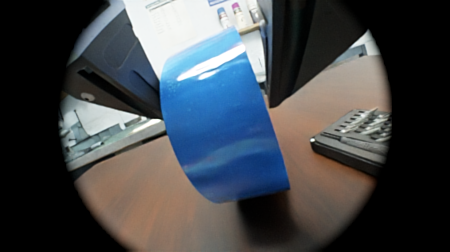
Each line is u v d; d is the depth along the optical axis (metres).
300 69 0.052
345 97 0.227
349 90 0.247
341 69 0.425
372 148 0.091
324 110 0.216
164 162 0.267
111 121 1.208
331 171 0.109
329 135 0.132
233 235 0.092
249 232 0.090
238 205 0.116
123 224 0.136
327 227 0.072
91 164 0.955
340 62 1.032
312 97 0.292
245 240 0.086
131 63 0.060
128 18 0.060
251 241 0.084
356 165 0.096
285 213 0.094
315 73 0.055
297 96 0.339
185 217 0.123
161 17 1.072
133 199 0.180
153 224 0.126
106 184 0.263
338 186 0.094
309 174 0.117
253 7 1.035
